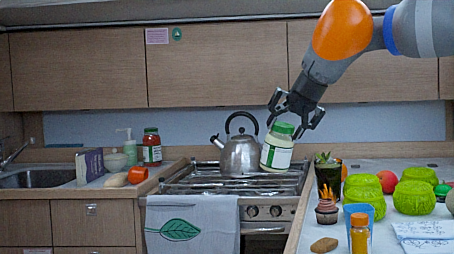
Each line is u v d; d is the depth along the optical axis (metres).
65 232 1.735
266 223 1.714
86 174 1.856
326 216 1.299
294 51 2.055
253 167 1.916
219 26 2.080
